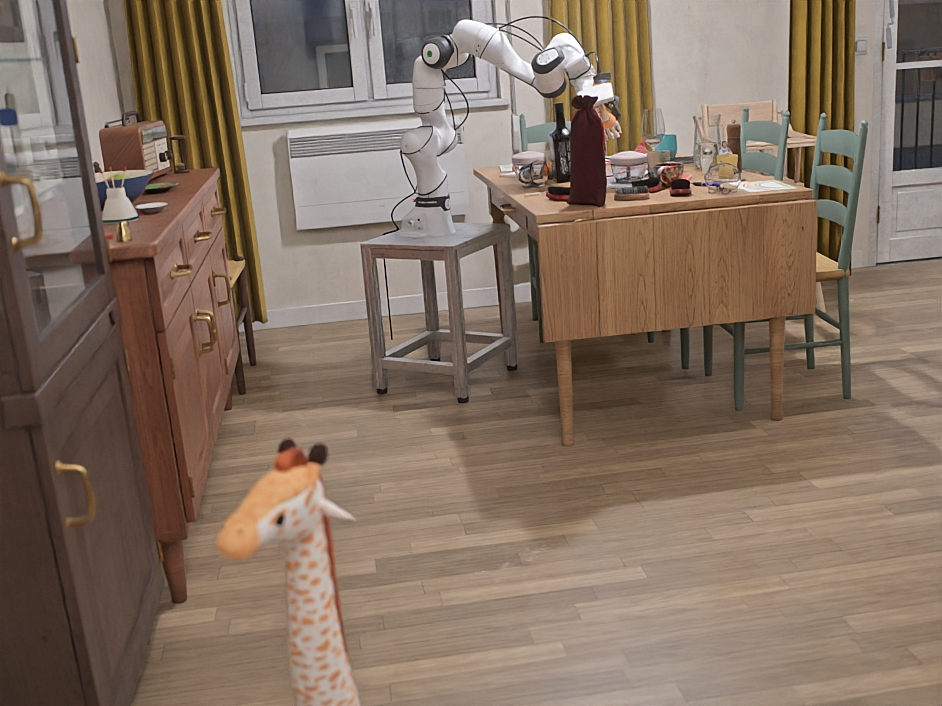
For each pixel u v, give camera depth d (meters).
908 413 3.417
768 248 3.177
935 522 2.677
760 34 5.041
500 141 4.999
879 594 2.364
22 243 1.544
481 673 2.181
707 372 3.920
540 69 3.466
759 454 3.182
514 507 2.945
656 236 3.116
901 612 2.286
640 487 3.014
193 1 4.478
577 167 3.152
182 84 4.525
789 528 2.705
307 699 1.487
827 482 2.956
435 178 3.818
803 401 3.594
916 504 2.783
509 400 3.819
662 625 2.308
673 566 2.558
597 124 3.096
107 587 1.878
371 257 3.834
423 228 3.871
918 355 3.984
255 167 4.867
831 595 2.376
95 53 4.219
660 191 3.347
